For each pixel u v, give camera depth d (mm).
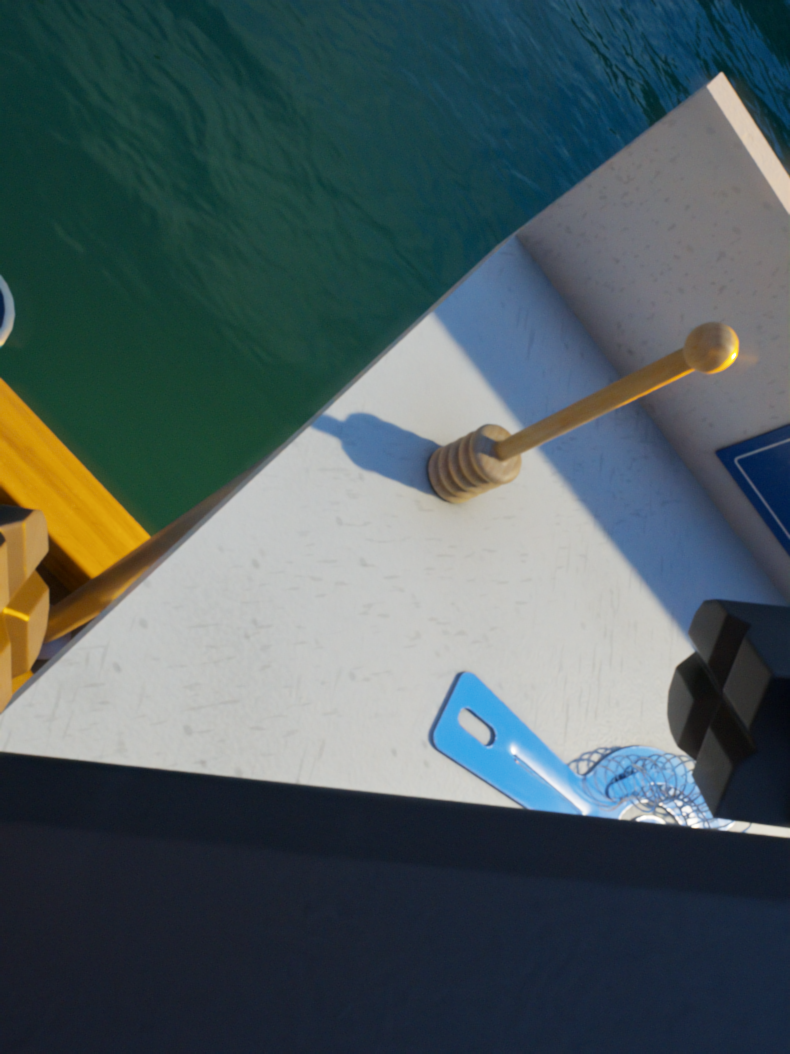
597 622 317
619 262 325
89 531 976
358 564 264
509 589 296
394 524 275
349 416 275
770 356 316
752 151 277
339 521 264
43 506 954
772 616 89
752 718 81
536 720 289
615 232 318
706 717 92
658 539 347
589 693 306
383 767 252
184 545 234
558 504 320
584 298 344
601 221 319
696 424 353
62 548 957
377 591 266
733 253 299
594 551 325
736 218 291
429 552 281
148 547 675
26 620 87
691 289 316
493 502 302
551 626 303
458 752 267
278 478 256
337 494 266
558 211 326
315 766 240
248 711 233
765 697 80
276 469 256
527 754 282
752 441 342
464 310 316
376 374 286
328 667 250
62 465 977
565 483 324
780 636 85
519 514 307
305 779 238
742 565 375
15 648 87
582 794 292
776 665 80
